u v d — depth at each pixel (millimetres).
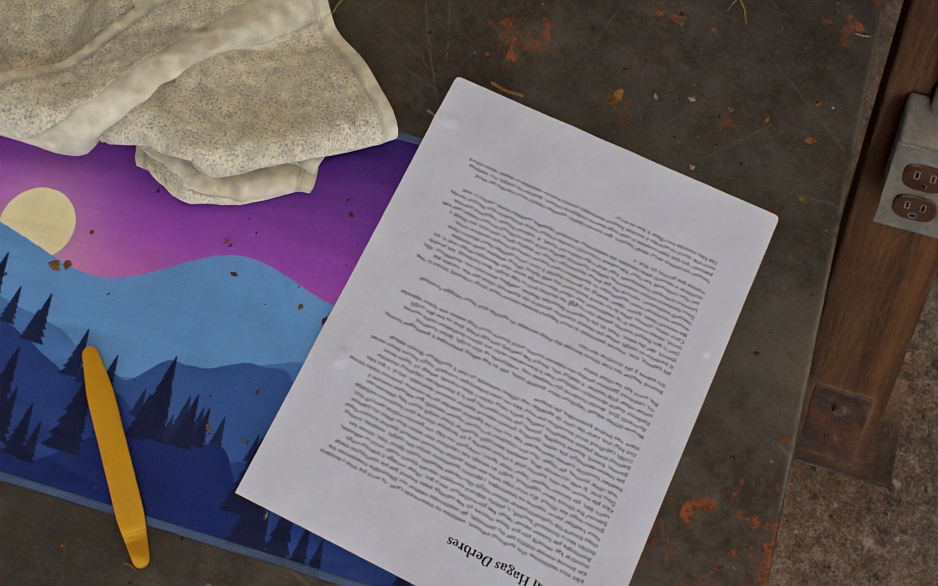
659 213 1033
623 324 1000
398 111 1070
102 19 1068
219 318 1006
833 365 1751
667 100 1071
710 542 940
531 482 956
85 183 1049
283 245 1027
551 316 1002
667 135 1059
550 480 957
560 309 1003
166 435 973
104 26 1064
